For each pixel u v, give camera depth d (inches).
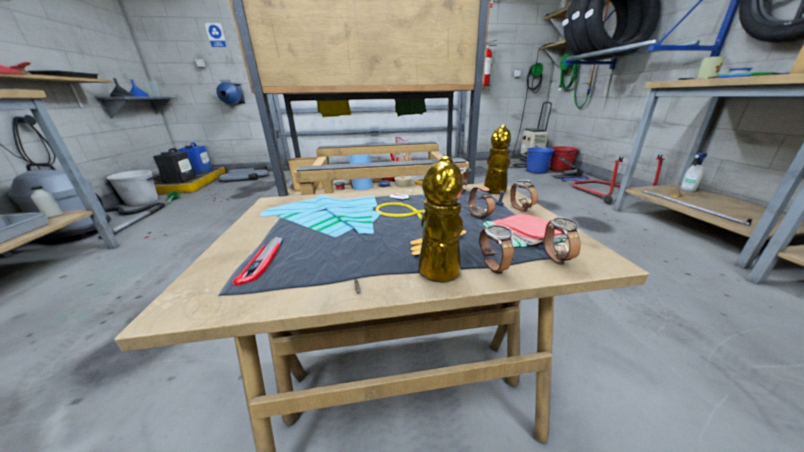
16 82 71.75
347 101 84.16
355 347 40.29
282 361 29.25
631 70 99.59
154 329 14.61
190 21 110.64
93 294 52.38
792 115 62.81
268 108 60.56
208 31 112.70
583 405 32.28
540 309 26.18
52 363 38.66
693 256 61.01
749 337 40.77
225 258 21.02
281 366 29.19
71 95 84.92
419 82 62.15
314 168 39.89
